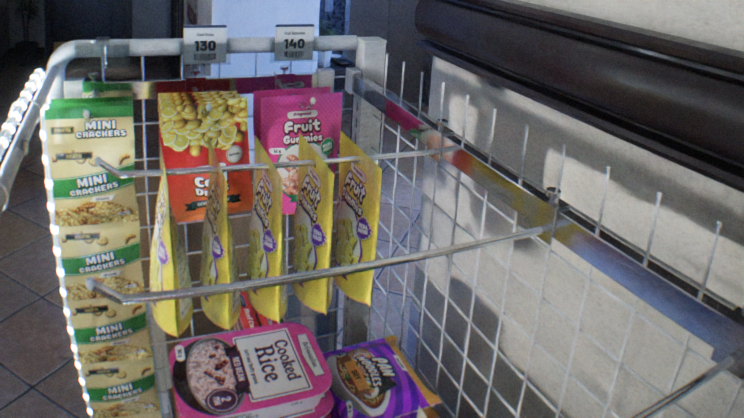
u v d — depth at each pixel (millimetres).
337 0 5201
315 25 3559
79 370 676
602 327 553
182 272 438
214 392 505
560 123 623
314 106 687
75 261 564
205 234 479
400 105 657
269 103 658
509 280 701
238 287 312
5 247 2548
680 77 459
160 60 6784
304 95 678
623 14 543
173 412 684
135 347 608
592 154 578
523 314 673
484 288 751
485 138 754
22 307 2130
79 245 566
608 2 560
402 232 3265
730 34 437
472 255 779
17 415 1513
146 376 621
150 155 3995
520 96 688
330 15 5192
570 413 585
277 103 663
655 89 479
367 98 740
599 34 546
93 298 582
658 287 327
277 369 551
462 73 806
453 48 799
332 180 473
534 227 435
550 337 626
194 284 796
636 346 509
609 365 539
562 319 609
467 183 793
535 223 434
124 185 582
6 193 320
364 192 524
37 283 2327
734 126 407
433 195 645
